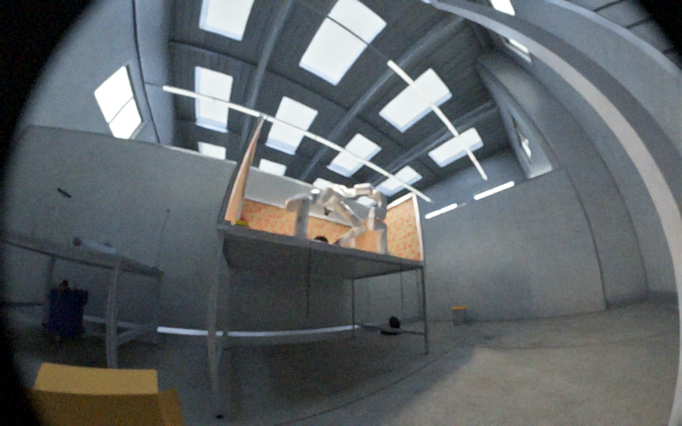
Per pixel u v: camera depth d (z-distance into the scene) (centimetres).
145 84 138.9
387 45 279.5
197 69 234.9
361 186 154.0
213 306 56.4
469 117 472.0
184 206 137.3
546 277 181.4
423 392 77.9
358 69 345.3
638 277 72.7
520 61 177.4
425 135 579.0
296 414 58.6
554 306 164.8
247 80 321.4
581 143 133.7
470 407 55.9
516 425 35.3
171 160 127.5
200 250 144.4
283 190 223.1
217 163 167.2
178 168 133.7
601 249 119.9
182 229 133.7
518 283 214.4
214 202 161.3
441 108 458.6
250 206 177.6
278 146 600.2
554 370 58.3
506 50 192.1
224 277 156.5
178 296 120.1
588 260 134.3
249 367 101.5
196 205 146.8
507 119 342.2
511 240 231.9
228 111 402.5
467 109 429.2
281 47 259.0
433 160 712.9
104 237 71.2
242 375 86.9
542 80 155.5
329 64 341.6
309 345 180.6
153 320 89.3
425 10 182.7
